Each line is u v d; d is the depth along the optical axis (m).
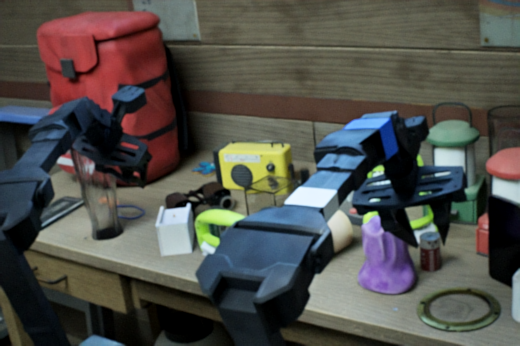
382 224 1.036
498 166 1.228
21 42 2.374
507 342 1.057
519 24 1.443
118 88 1.741
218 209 1.496
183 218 1.489
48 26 1.834
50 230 1.662
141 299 1.544
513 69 1.488
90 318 2.345
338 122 1.777
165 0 1.955
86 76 1.781
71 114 1.174
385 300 1.214
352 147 0.858
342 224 1.365
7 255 0.914
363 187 1.044
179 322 1.872
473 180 1.429
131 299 1.547
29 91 2.430
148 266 1.438
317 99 1.790
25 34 2.349
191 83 2.009
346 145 0.862
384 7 1.609
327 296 1.251
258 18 1.811
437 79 1.595
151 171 1.831
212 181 1.819
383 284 1.224
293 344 2.119
